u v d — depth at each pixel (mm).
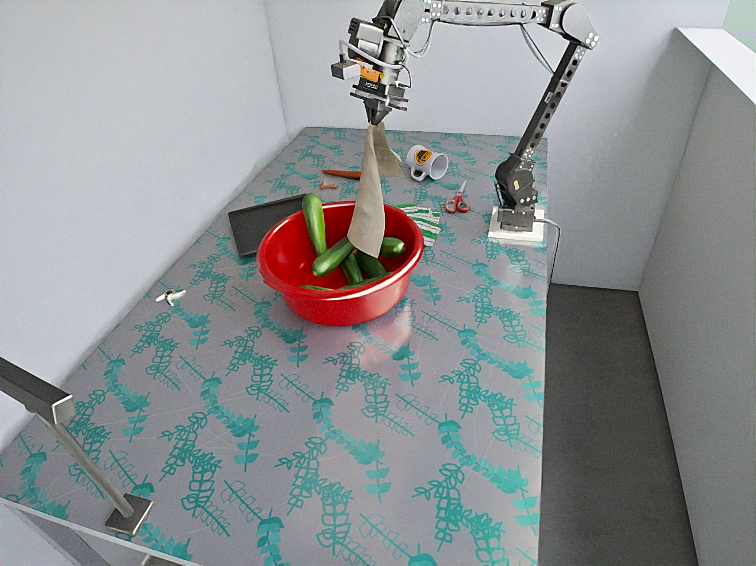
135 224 1319
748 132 1348
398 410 948
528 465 841
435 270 1278
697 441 1493
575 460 1663
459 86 1899
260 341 1115
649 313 2104
